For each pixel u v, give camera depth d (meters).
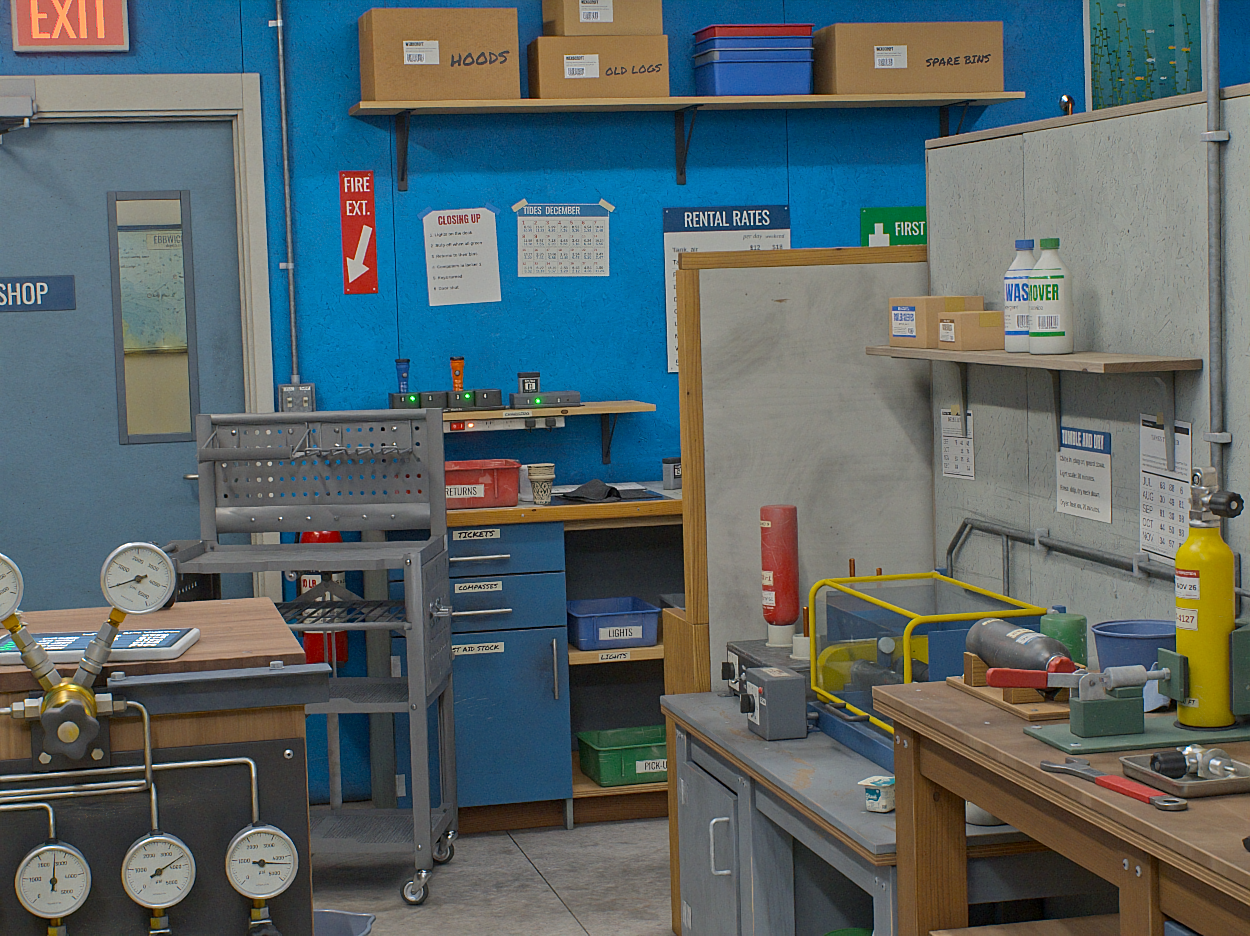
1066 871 3.955
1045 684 3.296
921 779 3.728
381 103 6.657
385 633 6.556
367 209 6.951
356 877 6.187
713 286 5.210
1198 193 4.018
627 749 6.676
